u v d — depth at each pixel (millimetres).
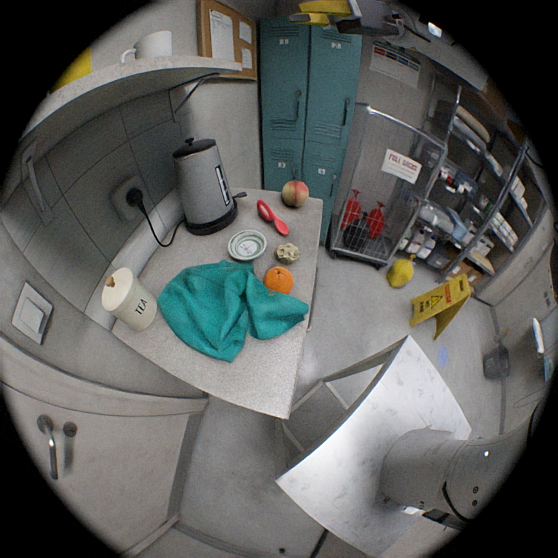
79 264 197
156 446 459
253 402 255
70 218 150
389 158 717
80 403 170
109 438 236
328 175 1072
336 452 205
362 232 1319
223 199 422
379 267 1483
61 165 84
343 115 702
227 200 437
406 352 287
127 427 326
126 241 322
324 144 898
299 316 332
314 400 996
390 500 123
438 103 434
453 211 1052
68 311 179
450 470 59
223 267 384
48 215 93
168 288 348
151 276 386
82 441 134
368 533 87
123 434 299
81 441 130
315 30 271
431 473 83
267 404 254
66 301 173
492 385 710
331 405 973
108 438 232
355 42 273
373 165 1233
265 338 293
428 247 1300
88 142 121
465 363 964
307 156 1001
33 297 82
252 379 276
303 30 285
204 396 962
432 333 1178
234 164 784
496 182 516
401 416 222
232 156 737
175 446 606
